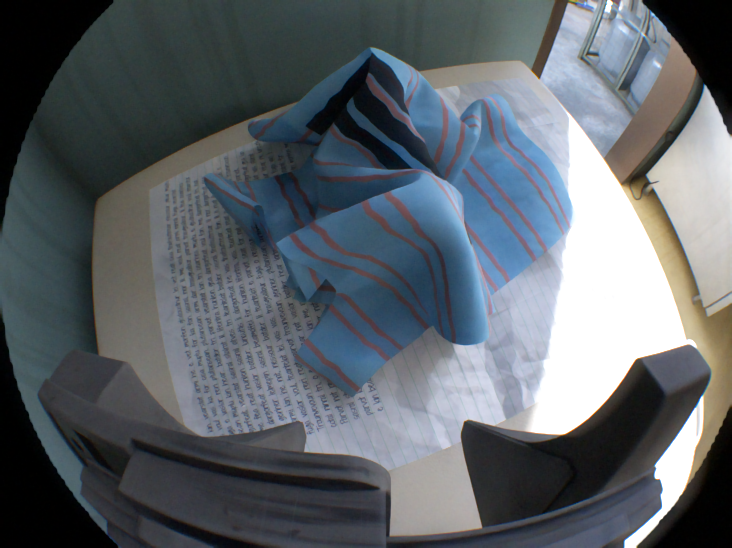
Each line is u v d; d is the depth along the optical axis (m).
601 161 0.296
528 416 0.220
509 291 0.251
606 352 0.233
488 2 0.323
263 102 0.383
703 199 0.852
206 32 0.252
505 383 0.229
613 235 0.267
